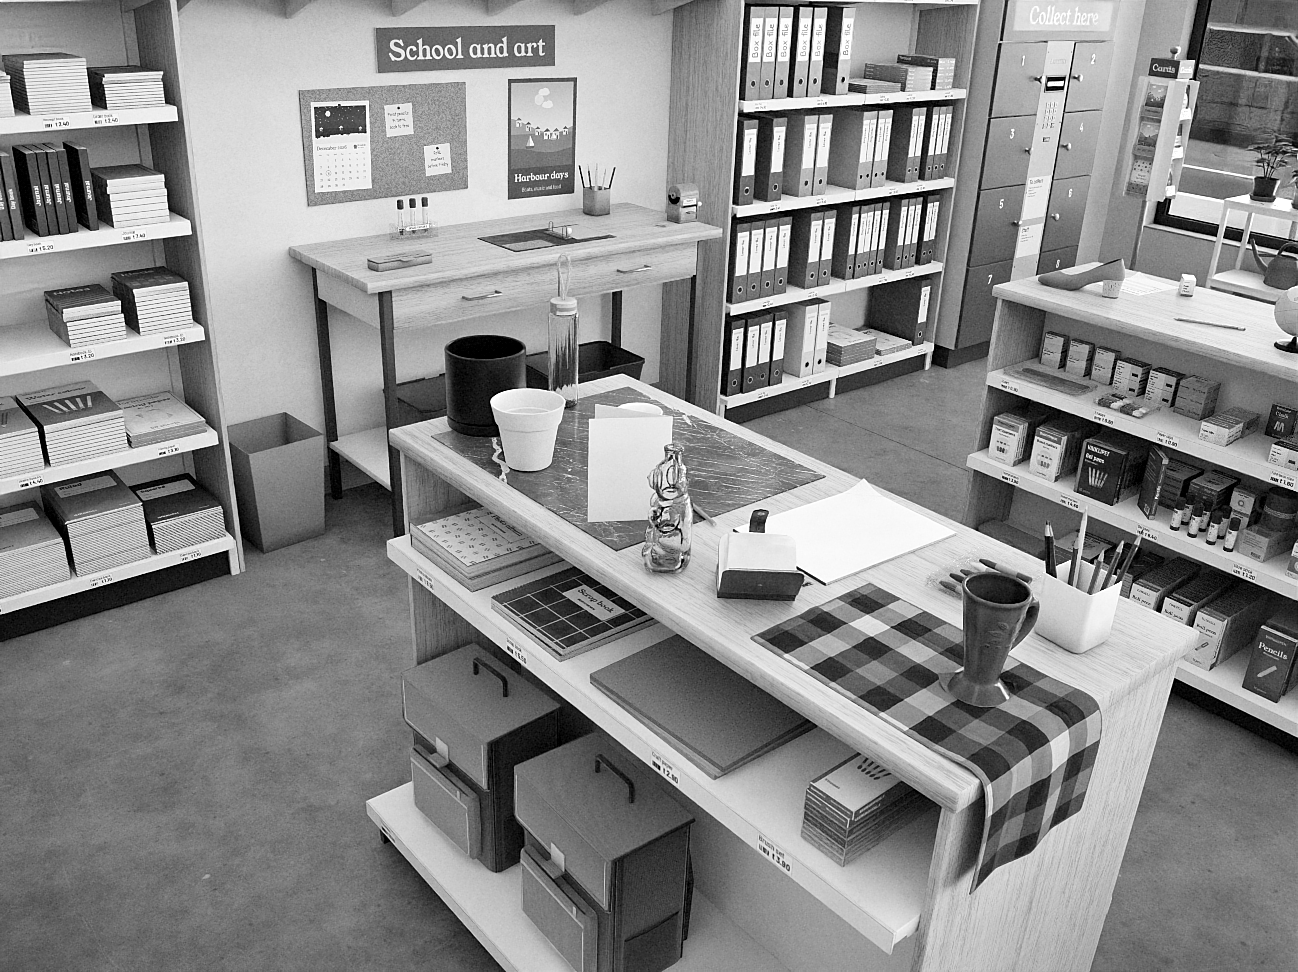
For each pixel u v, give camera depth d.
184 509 3.407
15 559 3.092
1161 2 6.319
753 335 4.689
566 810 1.958
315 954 2.224
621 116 4.348
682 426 2.241
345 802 2.629
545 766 2.062
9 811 2.547
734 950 2.122
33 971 2.149
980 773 1.308
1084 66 5.385
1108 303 3.209
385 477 3.716
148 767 2.709
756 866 2.085
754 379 4.788
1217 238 6.044
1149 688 1.596
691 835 2.226
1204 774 2.821
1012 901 1.543
